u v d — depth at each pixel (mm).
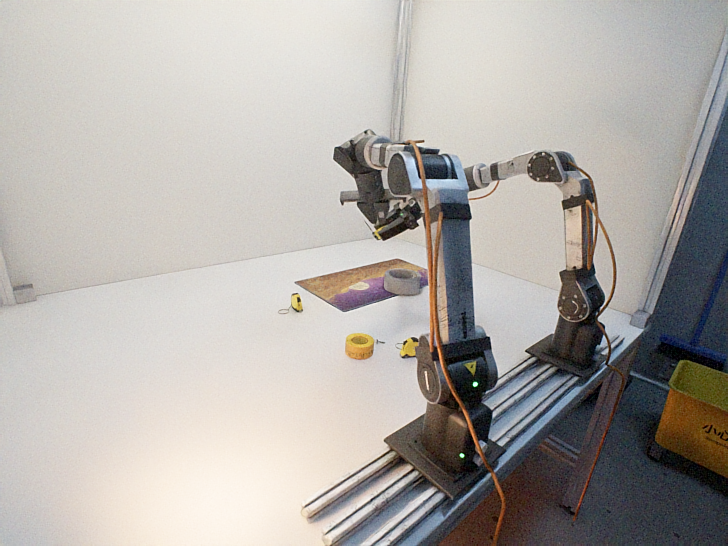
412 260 1479
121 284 1106
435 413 526
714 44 876
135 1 954
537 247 1293
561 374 810
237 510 481
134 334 856
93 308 959
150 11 981
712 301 1779
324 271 1308
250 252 1378
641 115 1008
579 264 762
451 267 500
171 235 1184
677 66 933
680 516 1339
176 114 1093
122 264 1118
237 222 1312
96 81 953
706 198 1797
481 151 1378
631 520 1316
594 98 1082
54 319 895
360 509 475
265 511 482
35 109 895
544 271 1291
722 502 1401
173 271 1221
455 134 1444
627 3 981
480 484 540
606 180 1100
